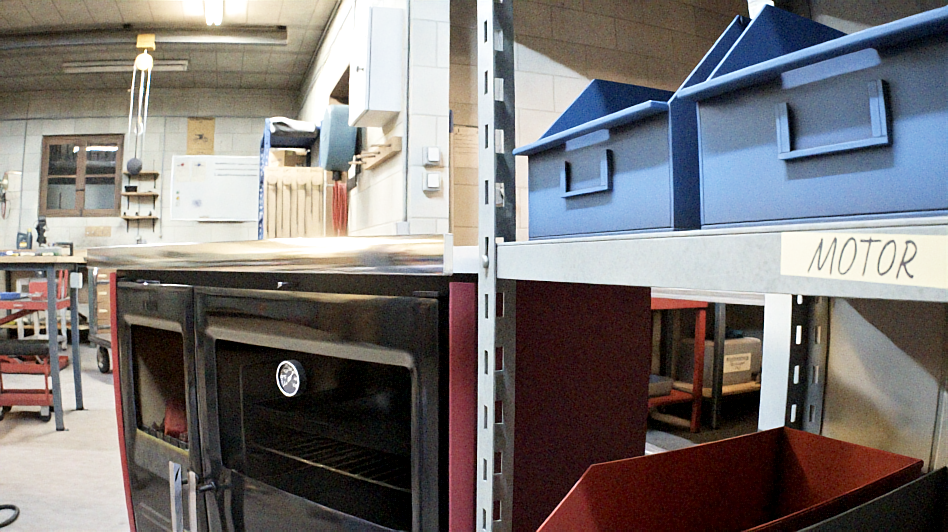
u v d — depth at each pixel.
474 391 0.701
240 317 0.931
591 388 0.938
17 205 5.963
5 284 5.863
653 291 2.127
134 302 1.143
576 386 0.898
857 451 0.562
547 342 0.829
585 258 0.431
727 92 0.322
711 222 0.340
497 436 0.611
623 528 0.593
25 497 1.871
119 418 1.221
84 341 6.173
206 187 6.655
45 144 6.112
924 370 0.574
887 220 0.209
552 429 0.844
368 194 3.285
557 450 0.857
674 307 2.969
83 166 6.266
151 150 6.465
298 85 6.780
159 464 1.112
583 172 0.472
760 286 0.278
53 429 2.791
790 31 0.374
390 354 0.762
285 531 0.886
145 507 1.153
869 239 0.217
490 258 0.579
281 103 6.916
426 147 2.511
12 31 4.215
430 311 0.726
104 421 3.065
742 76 0.292
